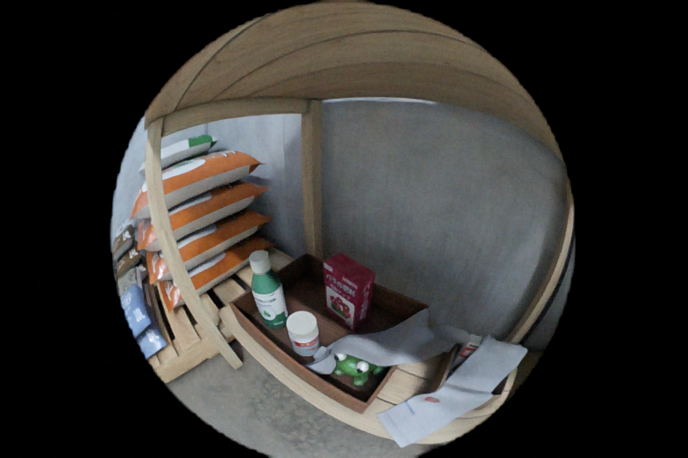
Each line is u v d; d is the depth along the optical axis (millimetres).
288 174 792
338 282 457
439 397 252
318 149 594
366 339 411
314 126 546
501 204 395
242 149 928
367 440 323
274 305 441
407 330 408
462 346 333
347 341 396
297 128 674
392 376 375
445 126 409
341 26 86
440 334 465
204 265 662
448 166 450
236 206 708
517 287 418
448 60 118
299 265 635
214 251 666
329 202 725
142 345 236
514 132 291
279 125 718
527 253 375
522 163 312
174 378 328
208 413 277
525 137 272
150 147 189
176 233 508
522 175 325
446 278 569
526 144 279
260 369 552
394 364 324
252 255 410
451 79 180
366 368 311
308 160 594
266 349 410
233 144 967
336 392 277
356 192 645
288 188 823
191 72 88
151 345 298
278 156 787
